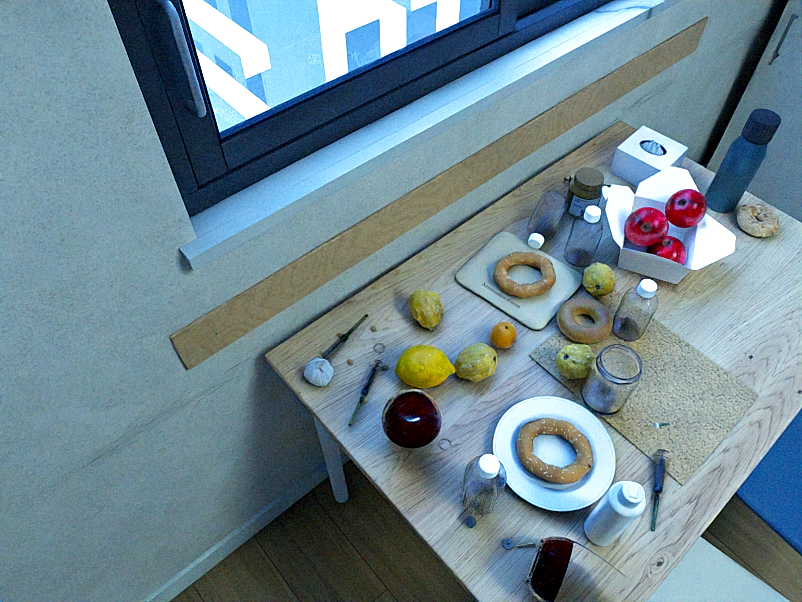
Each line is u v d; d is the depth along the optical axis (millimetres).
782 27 1825
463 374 1041
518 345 1115
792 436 1301
